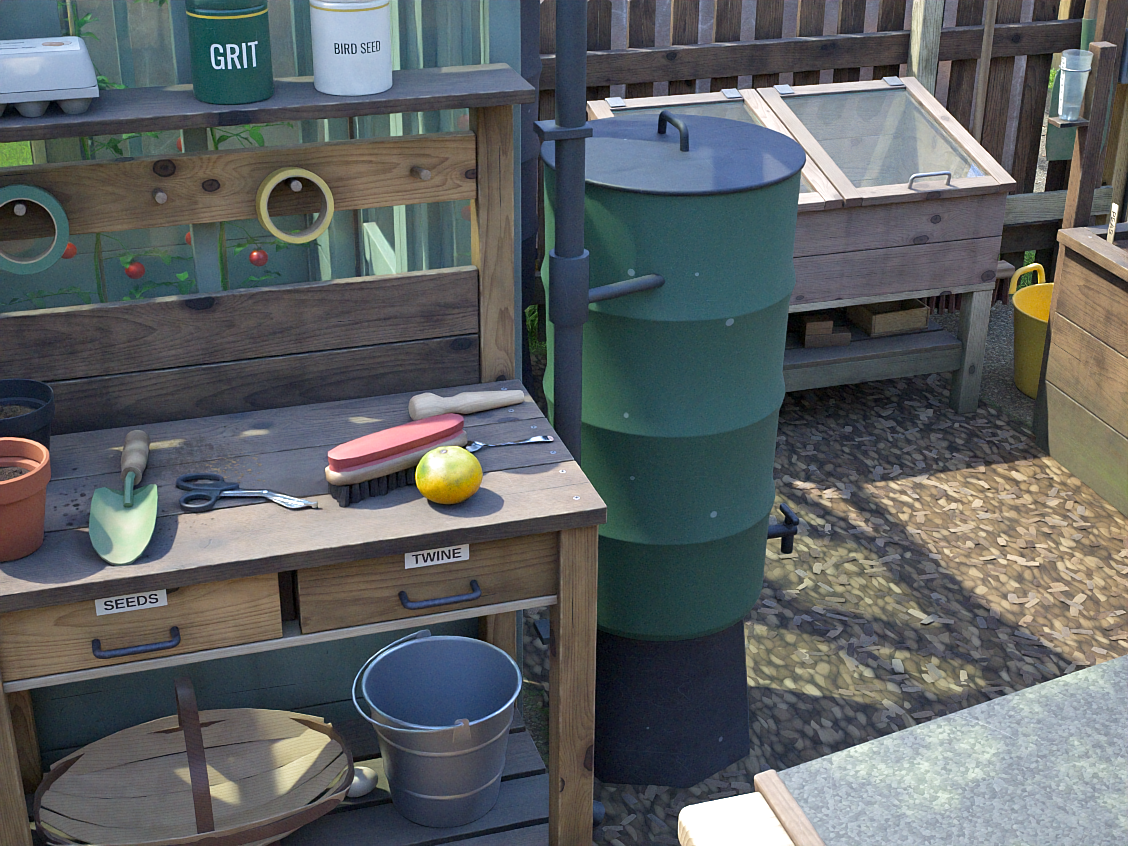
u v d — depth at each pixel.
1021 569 3.514
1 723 1.894
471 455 1.990
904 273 3.960
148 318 2.141
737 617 2.755
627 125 2.615
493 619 2.503
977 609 3.370
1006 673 3.165
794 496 3.800
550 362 2.641
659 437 2.530
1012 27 4.448
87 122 1.922
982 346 4.127
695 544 2.625
